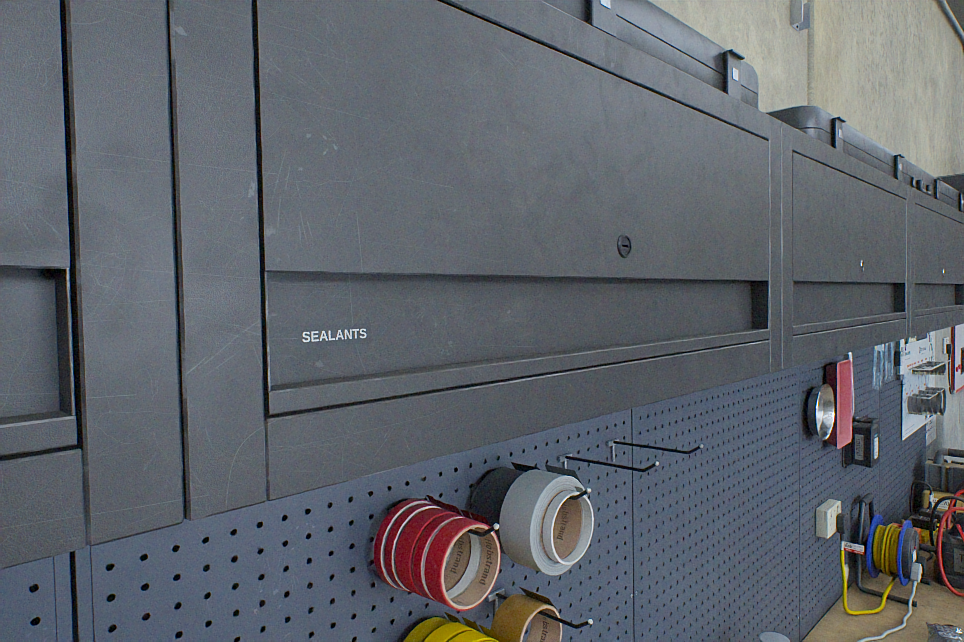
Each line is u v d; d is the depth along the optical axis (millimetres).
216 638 563
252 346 335
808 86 1763
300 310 380
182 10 307
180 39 307
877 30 2229
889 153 1415
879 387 2183
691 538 1207
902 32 2493
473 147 449
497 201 468
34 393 286
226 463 325
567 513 776
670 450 933
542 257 505
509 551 726
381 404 395
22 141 263
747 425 1389
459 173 440
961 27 3266
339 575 653
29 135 265
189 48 310
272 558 600
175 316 307
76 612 488
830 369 1735
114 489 289
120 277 290
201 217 315
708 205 713
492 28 462
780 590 1541
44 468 270
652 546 1103
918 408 2405
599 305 603
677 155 661
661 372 642
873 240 1212
